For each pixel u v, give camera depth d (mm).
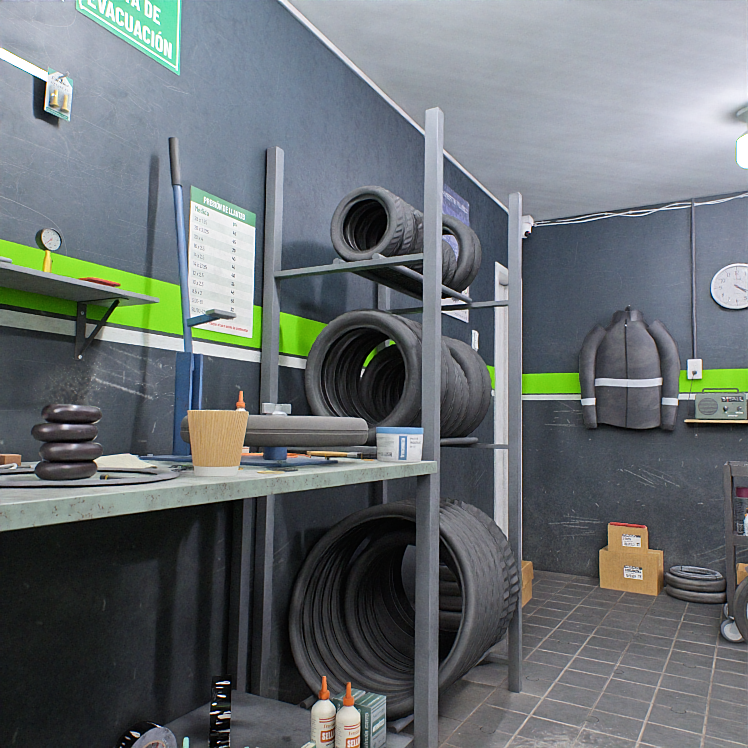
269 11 2213
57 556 1496
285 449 1503
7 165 1417
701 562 3986
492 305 2545
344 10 2333
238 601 1950
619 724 2169
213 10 1979
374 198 2029
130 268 1687
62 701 1504
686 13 2335
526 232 4515
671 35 2461
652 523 4131
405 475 1553
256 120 2139
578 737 2070
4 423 1396
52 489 868
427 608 1655
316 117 2442
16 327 1423
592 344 4272
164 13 1808
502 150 3466
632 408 4119
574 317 4455
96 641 1581
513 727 2125
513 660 2409
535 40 2494
